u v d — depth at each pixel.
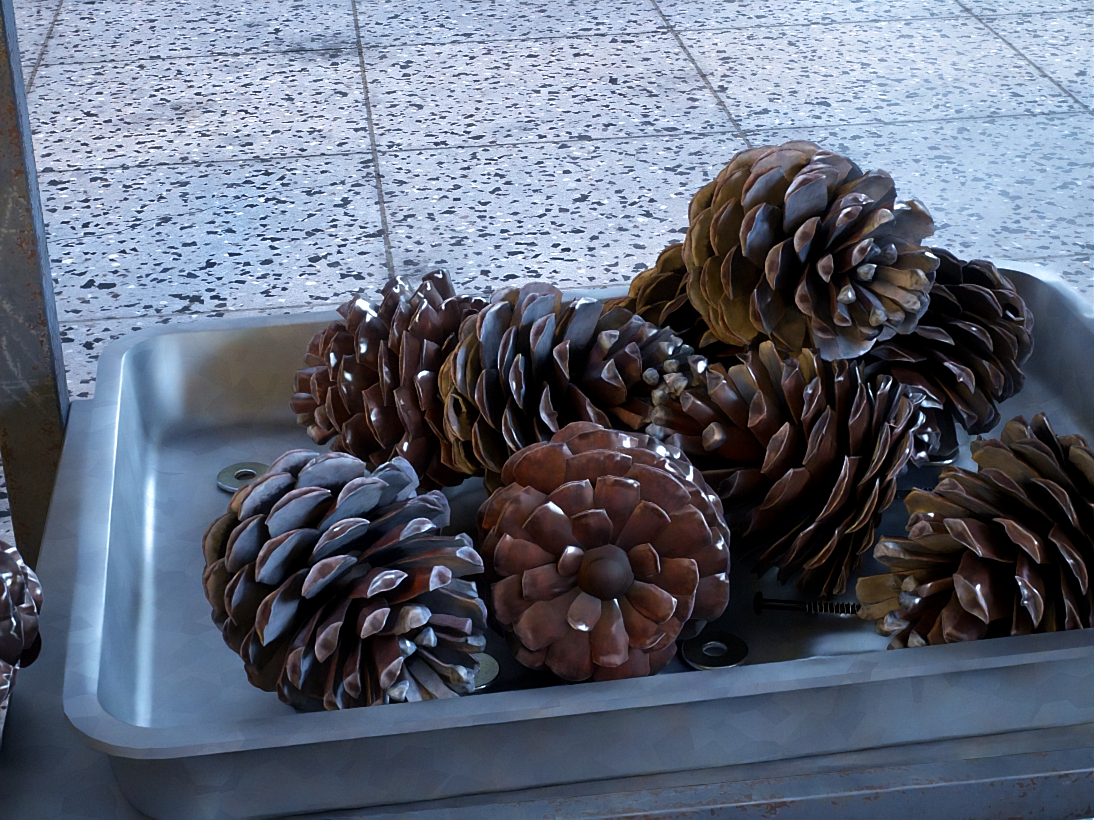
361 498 0.640
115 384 0.804
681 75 1.724
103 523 0.701
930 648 0.620
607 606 0.656
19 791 0.635
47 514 0.800
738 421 0.697
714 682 0.606
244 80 1.735
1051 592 0.651
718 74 1.725
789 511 0.707
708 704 0.617
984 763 0.607
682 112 1.631
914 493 0.673
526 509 0.646
